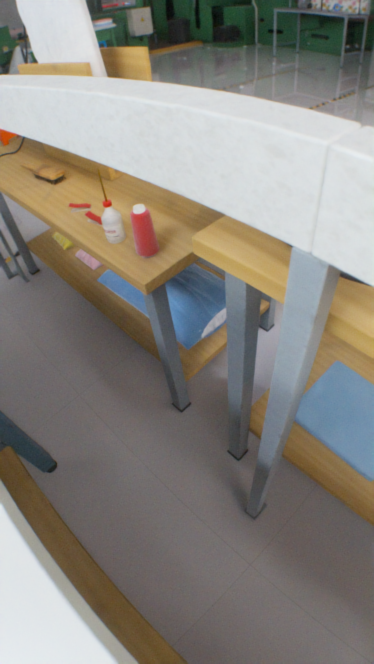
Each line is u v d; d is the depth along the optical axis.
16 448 0.880
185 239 0.750
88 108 0.304
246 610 0.790
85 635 0.159
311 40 5.298
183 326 1.090
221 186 0.253
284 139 0.190
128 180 0.952
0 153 1.248
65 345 1.391
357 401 0.937
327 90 3.536
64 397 1.238
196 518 0.957
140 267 0.702
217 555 0.888
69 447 1.115
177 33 6.186
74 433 1.147
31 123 0.411
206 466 1.054
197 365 1.099
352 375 0.990
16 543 0.192
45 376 1.301
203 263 1.402
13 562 0.184
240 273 0.432
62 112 0.341
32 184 1.007
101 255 0.738
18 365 1.342
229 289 0.526
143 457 1.084
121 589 0.839
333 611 0.766
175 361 0.970
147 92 0.262
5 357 1.372
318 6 4.522
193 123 0.231
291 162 0.198
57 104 0.337
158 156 0.281
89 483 1.036
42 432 1.153
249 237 0.447
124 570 0.871
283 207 0.225
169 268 0.697
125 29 5.365
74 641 0.156
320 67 4.432
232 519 0.948
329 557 0.857
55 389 1.262
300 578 0.830
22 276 1.654
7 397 1.250
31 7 0.694
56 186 0.976
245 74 4.137
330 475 0.836
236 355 0.641
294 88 3.589
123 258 0.725
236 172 0.234
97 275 1.402
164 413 1.178
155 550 0.905
